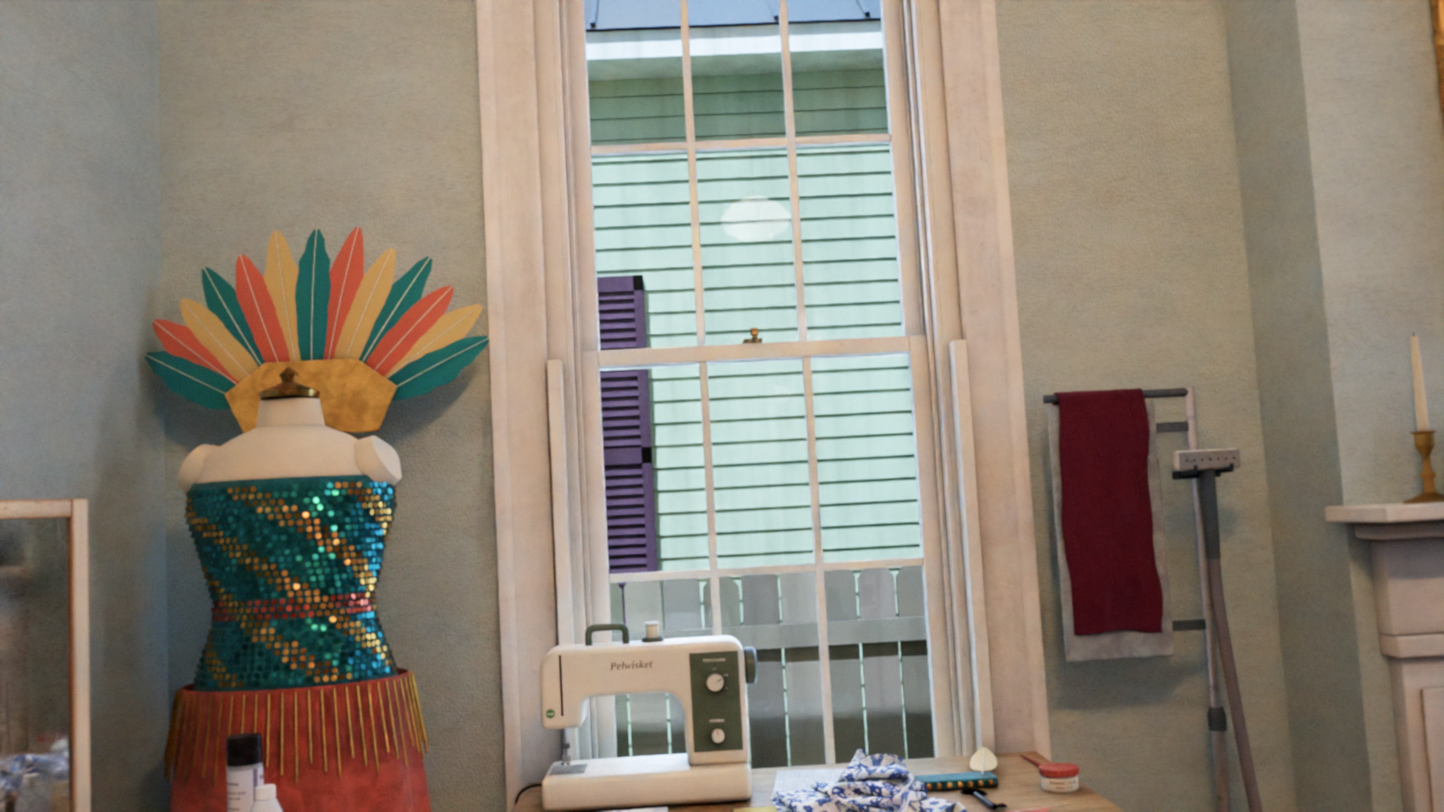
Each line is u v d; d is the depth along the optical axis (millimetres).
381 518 2198
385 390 2386
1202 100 2671
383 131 2604
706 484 2627
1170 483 2597
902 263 2731
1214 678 2400
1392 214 2352
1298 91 2390
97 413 2249
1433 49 2383
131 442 2381
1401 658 2236
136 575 2373
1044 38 2671
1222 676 2565
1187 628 2411
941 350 2606
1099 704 2552
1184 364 2620
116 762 2253
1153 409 2444
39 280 2067
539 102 2623
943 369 2603
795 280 2731
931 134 2646
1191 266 2638
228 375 2396
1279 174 2481
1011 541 2560
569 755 2239
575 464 2560
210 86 2600
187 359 2410
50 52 2144
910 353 2664
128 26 2463
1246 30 2589
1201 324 2628
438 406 2558
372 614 2205
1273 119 2494
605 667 2214
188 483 2169
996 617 2545
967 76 2642
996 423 2580
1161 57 2676
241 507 2109
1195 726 2555
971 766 2287
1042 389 2604
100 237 2296
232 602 2137
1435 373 2328
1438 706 2222
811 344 2657
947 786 2185
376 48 2619
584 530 2586
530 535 2527
